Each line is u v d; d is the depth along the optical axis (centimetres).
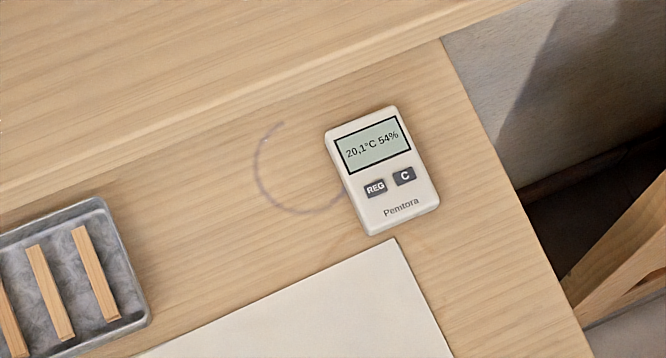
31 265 94.1
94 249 95.6
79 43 40.8
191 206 97.4
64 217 95.4
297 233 97.1
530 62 125.1
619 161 187.4
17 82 40.4
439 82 100.8
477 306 95.9
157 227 96.9
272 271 96.2
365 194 96.1
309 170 98.5
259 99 41.7
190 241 96.7
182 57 40.8
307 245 96.8
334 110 99.9
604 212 187.9
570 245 186.4
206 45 40.9
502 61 120.9
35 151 39.8
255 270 96.2
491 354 94.9
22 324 94.3
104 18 41.1
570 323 95.7
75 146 39.9
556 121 152.4
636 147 183.0
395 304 95.4
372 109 100.0
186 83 40.6
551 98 141.4
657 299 184.5
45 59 40.7
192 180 98.0
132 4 41.3
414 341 94.7
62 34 40.9
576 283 140.5
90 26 41.0
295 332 94.6
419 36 42.5
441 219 97.7
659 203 109.1
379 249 96.6
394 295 95.6
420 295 95.7
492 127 142.2
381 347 94.5
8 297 94.5
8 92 40.3
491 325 95.5
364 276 95.9
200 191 97.8
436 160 99.0
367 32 41.2
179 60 40.8
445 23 42.4
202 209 97.4
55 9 41.1
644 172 189.8
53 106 40.2
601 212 187.9
